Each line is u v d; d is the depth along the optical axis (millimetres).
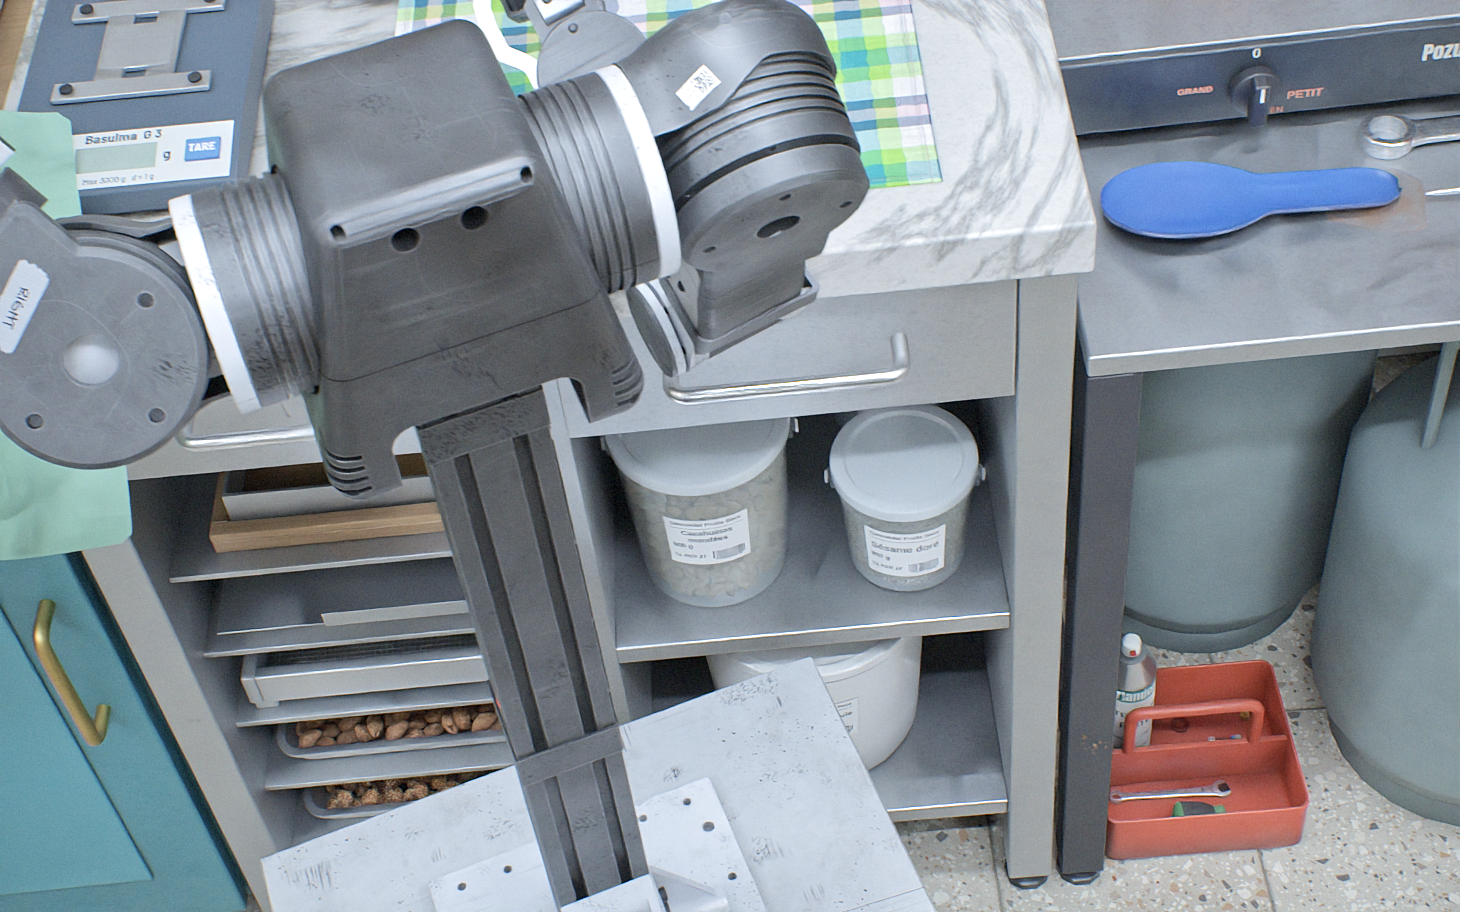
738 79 922
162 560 1644
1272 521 1980
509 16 1181
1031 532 1614
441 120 886
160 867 1911
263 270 887
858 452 1689
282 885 1540
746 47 927
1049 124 1400
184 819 1855
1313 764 2072
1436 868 1986
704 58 926
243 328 886
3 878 1903
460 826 1558
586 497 1604
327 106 899
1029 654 1731
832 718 1591
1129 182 1576
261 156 1454
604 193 914
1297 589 2085
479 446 1003
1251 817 1969
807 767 1564
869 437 1698
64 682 1634
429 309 894
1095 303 1510
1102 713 1798
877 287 1365
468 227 874
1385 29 1548
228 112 1432
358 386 910
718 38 927
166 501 1668
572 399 1472
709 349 1115
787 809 1542
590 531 1610
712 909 1472
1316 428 1903
